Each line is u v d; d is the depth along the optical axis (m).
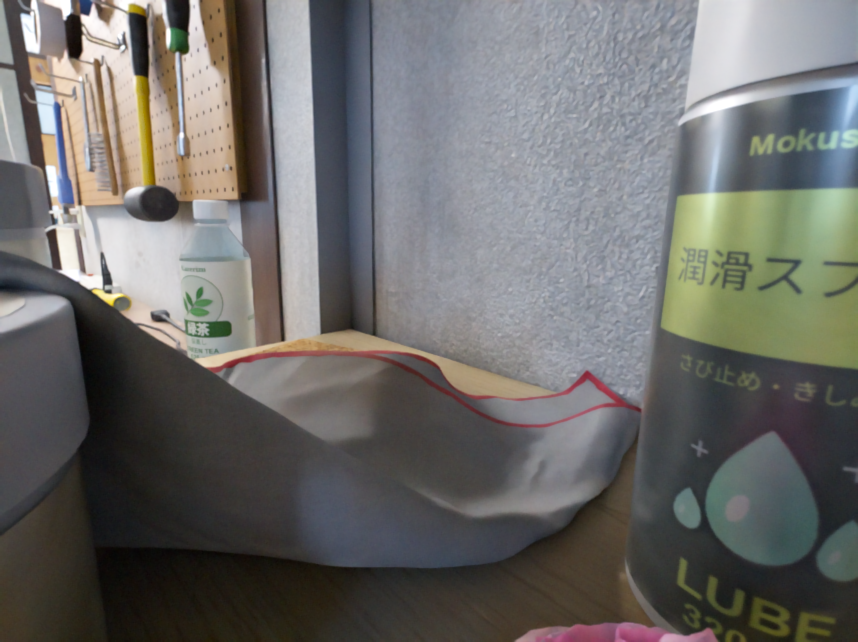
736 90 0.098
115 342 0.093
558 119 0.279
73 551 0.074
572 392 0.287
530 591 0.138
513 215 0.312
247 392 0.238
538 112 0.288
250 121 0.555
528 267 0.309
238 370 0.252
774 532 0.101
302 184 0.500
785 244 0.092
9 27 3.973
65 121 1.323
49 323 0.067
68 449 0.070
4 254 0.089
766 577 0.103
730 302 0.100
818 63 0.086
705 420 0.108
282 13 0.481
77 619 0.075
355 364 0.232
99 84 0.917
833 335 0.090
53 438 0.066
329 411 0.207
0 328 0.060
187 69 0.627
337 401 0.211
